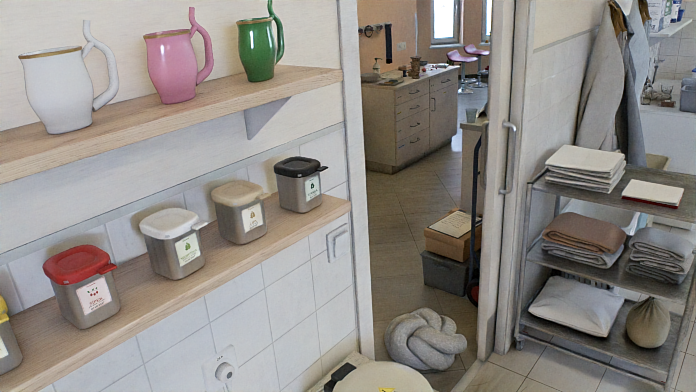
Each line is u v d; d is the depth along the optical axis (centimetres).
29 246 72.9
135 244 86.8
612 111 267.1
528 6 195.2
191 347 101.0
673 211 195.8
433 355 245.1
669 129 349.7
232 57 94.5
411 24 557.2
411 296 314.0
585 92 269.4
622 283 215.9
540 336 272.2
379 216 419.2
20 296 73.6
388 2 517.7
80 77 62.6
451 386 243.7
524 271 243.5
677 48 432.1
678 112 345.1
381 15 513.2
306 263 123.5
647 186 213.4
